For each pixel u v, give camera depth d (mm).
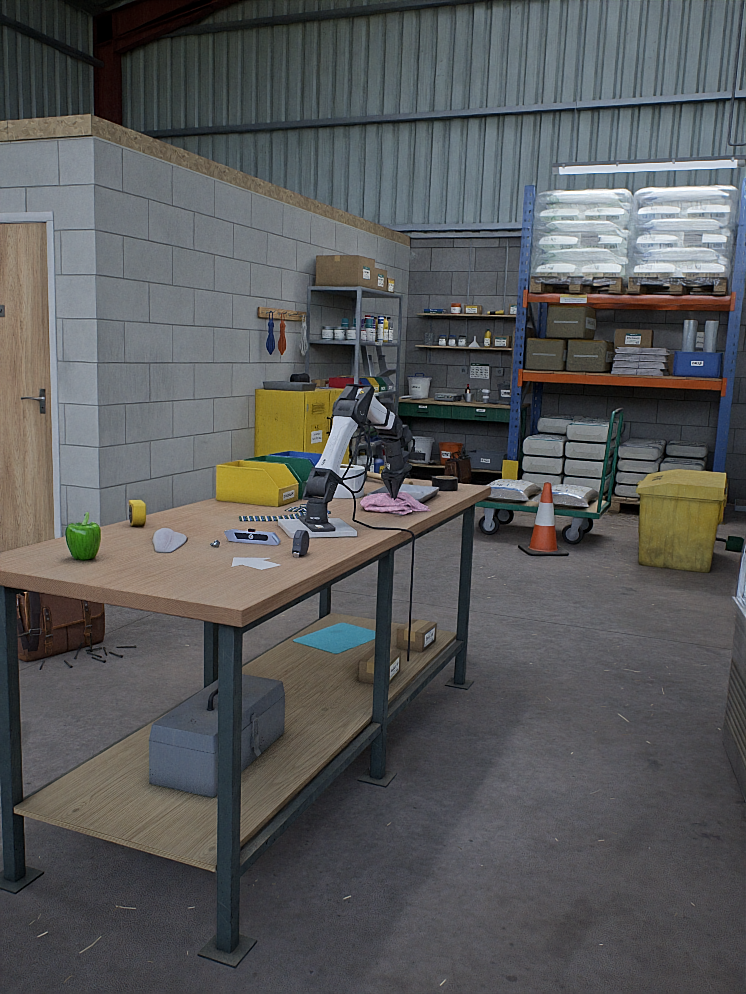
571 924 2195
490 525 6837
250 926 2142
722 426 7665
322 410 7004
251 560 2237
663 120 8842
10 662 2176
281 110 10372
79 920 2140
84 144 4984
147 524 2634
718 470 7729
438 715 3425
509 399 9227
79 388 5247
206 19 10565
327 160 10256
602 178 9139
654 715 3503
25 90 9991
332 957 2044
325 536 2543
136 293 5439
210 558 2246
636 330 8501
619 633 4531
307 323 7574
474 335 9575
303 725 2773
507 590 5275
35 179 5147
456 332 9646
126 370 5424
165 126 10986
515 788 2872
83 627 3980
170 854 2057
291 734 2706
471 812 2711
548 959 2064
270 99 10441
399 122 9865
